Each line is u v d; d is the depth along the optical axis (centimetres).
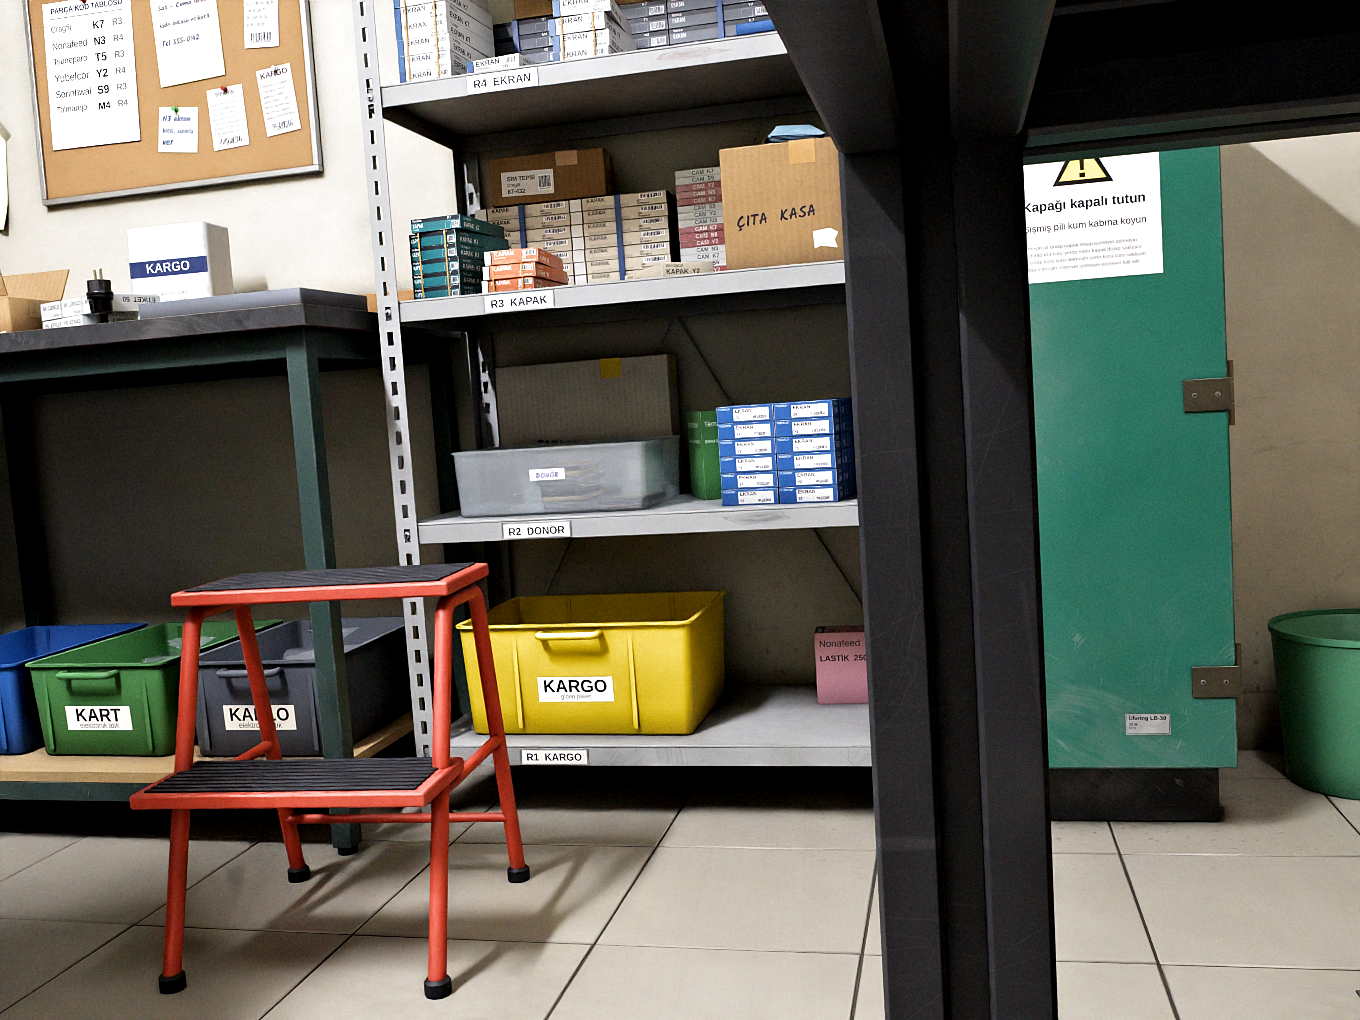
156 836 204.4
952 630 32.8
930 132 31.6
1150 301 166.5
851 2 18.9
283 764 151.5
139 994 146.5
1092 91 29.7
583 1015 134.5
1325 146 199.5
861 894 161.9
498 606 222.0
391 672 218.6
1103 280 167.6
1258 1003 126.9
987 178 30.4
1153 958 138.3
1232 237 204.1
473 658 204.2
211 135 243.4
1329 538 205.2
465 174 232.0
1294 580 207.1
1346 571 205.1
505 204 217.0
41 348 189.3
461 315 193.3
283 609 251.5
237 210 245.1
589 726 200.9
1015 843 31.9
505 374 225.4
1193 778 178.5
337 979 147.3
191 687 153.8
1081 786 182.2
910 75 27.6
